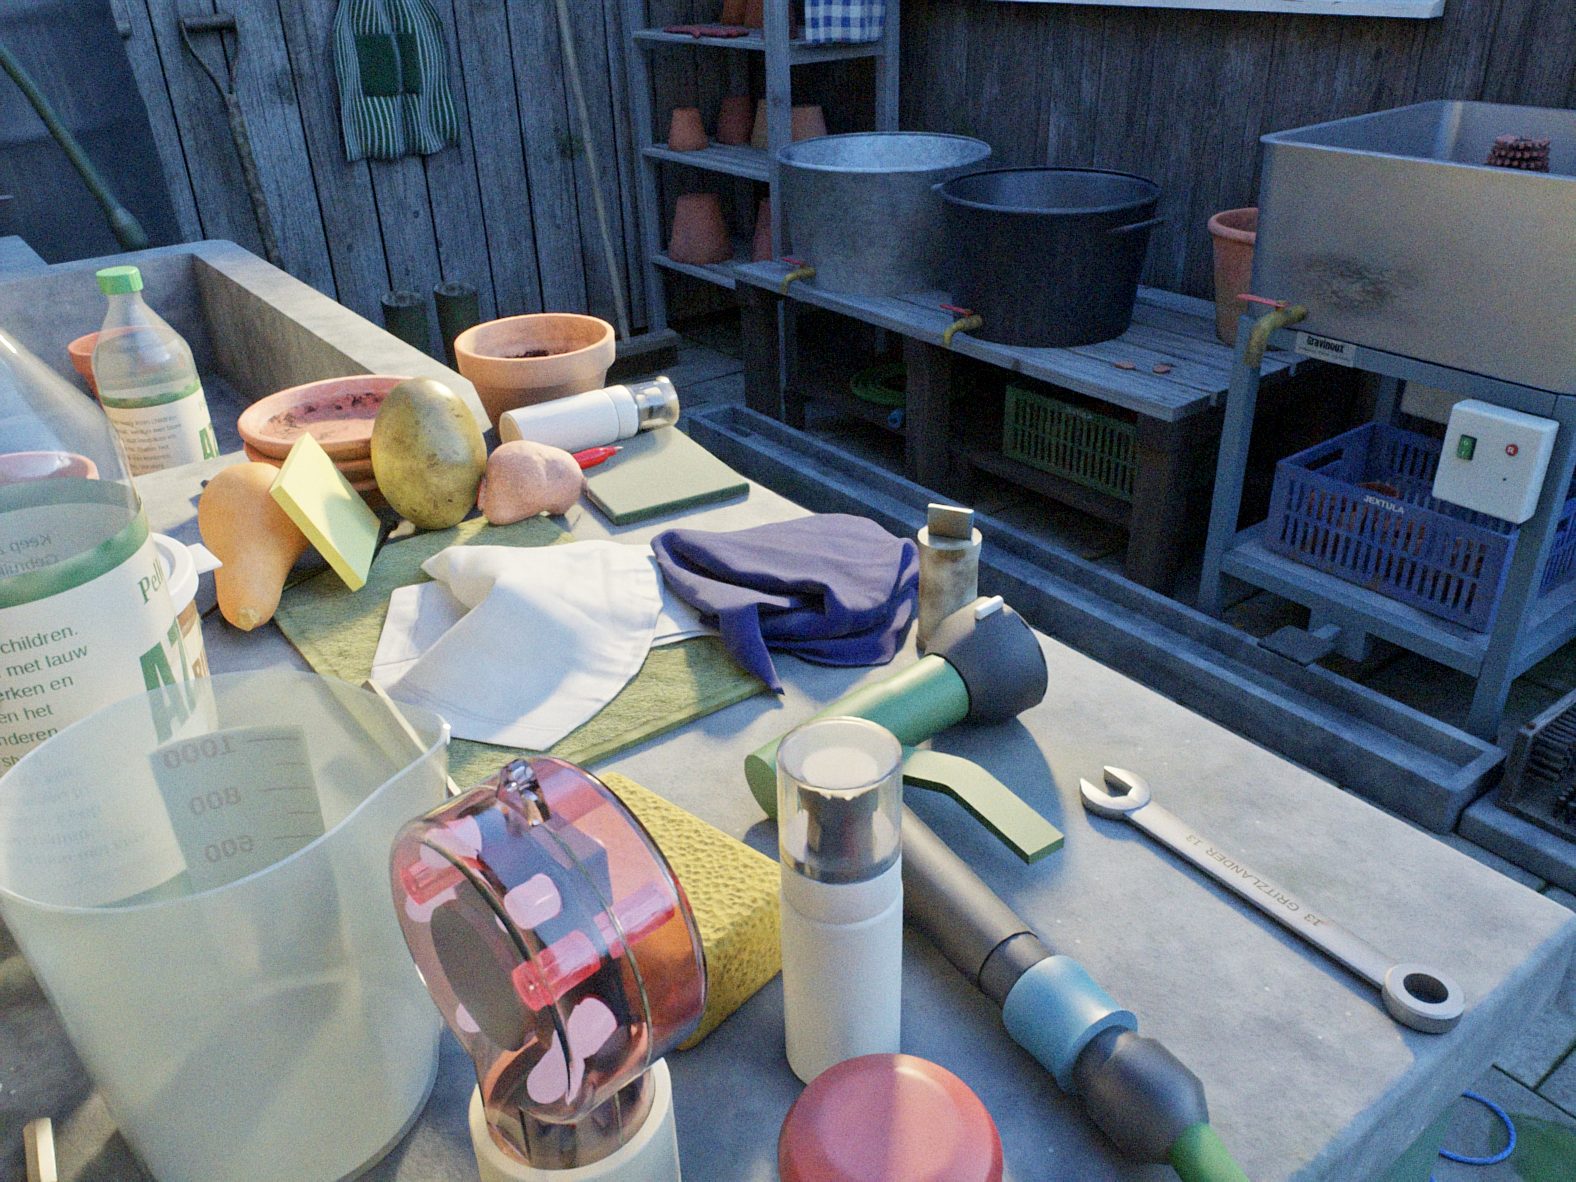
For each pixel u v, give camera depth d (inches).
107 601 16.54
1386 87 93.07
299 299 56.20
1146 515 92.42
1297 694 83.46
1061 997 16.37
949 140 121.77
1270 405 94.61
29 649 16.02
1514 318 67.42
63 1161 16.17
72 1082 17.27
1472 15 86.87
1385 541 80.87
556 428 34.67
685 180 156.66
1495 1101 56.74
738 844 18.86
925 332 104.89
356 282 136.76
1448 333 70.55
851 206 109.83
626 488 33.68
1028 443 107.46
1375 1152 16.72
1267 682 84.84
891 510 106.34
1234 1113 16.24
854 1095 13.75
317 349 51.73
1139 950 18.80
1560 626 78.21
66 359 63.38
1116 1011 16.11
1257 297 77.22
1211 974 18.34
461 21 133.28
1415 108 84.60
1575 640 91.01
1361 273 73.48
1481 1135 55.22
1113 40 110.68
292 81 125.63
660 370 151.39
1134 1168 15.58
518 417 34.30
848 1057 16.30
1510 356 68.25
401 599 28.36
